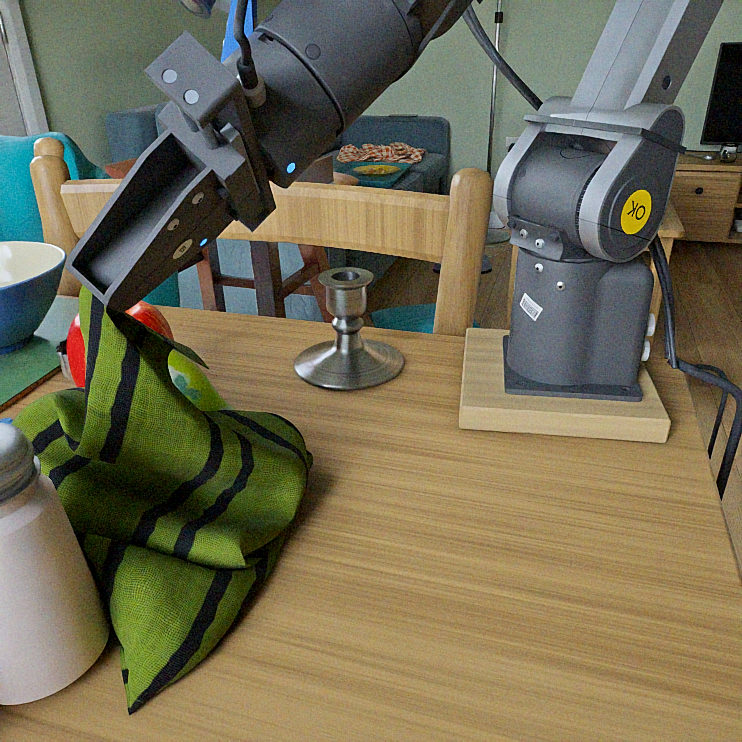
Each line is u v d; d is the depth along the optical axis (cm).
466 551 33.3
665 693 26.0
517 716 25.2
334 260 197.8
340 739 24.5
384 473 39.3
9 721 25.4
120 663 27.7
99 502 29.3
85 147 211.9
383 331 58.2
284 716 25.4
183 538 29.3
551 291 41.6
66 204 67.8
